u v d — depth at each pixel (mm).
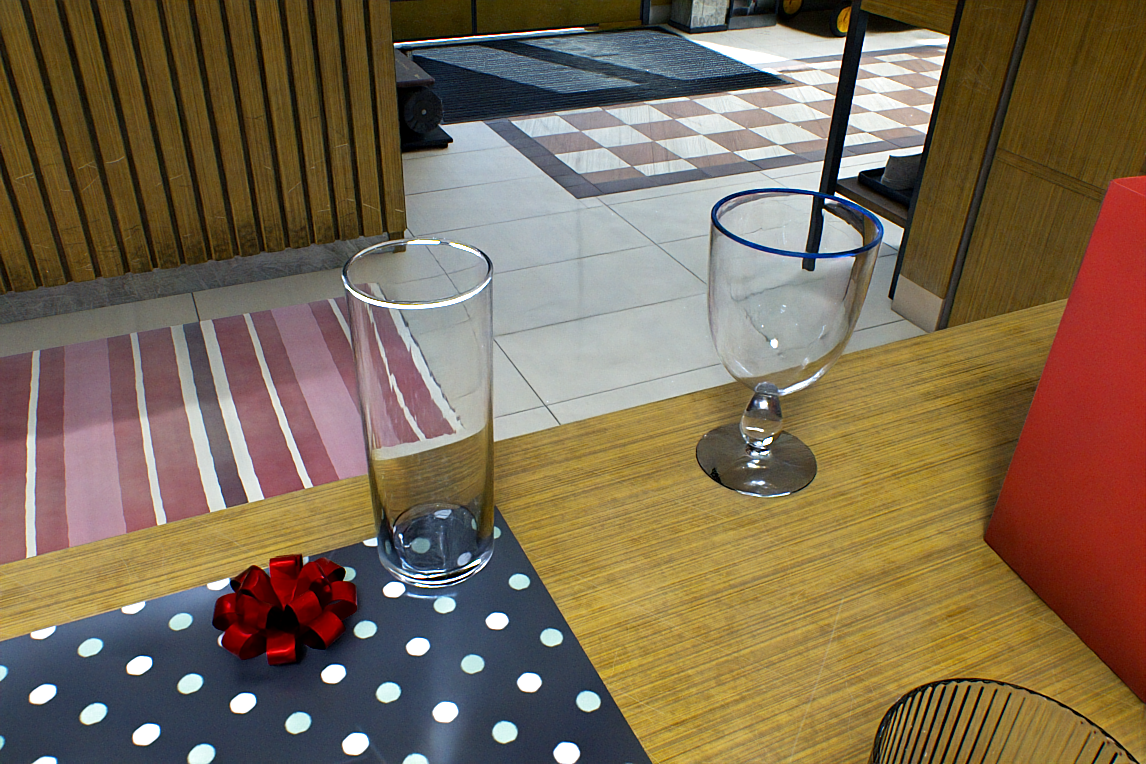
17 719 395
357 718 399
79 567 472
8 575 466
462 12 4585
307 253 2432
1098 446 418
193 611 448
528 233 2701
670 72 4202
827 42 4770
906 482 542
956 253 2119
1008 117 1935
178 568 473
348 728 394
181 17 1984
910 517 516
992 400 616
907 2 2145
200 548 485
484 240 2655
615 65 4289
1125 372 399
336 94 2199
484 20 4650
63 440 1819
